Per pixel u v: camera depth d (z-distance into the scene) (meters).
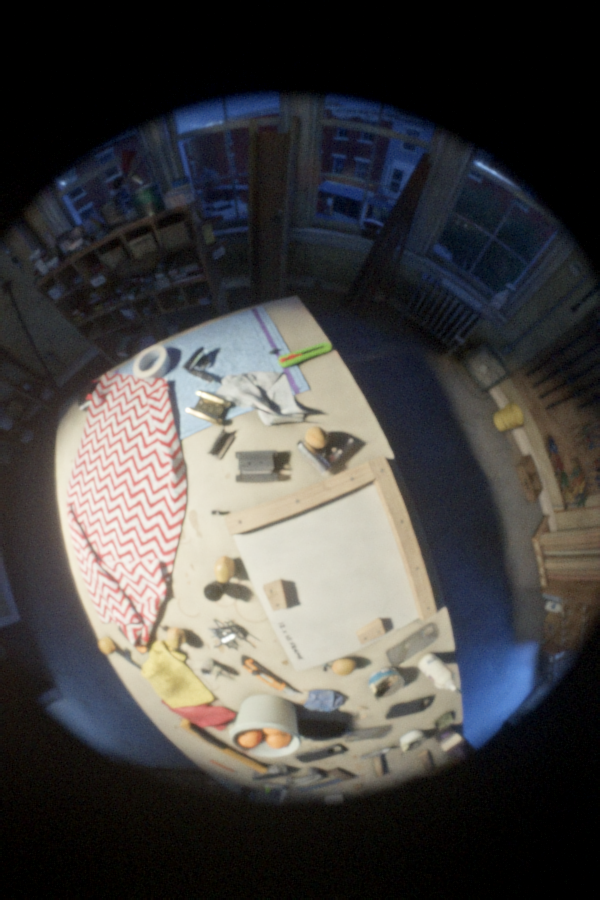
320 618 0.367
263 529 0.419
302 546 0.410
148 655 0.332
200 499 0.450
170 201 0.492
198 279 0.991
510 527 1.190
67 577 1.057
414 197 0.662
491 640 0.904
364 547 0.408
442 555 1.173
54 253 0.467
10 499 1.189
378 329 1.654
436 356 1.601
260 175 0.702
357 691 0.314
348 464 0.472
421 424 1.421
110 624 0.347
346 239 1.204
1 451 1.142
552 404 0.884
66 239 0.457
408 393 1.486
